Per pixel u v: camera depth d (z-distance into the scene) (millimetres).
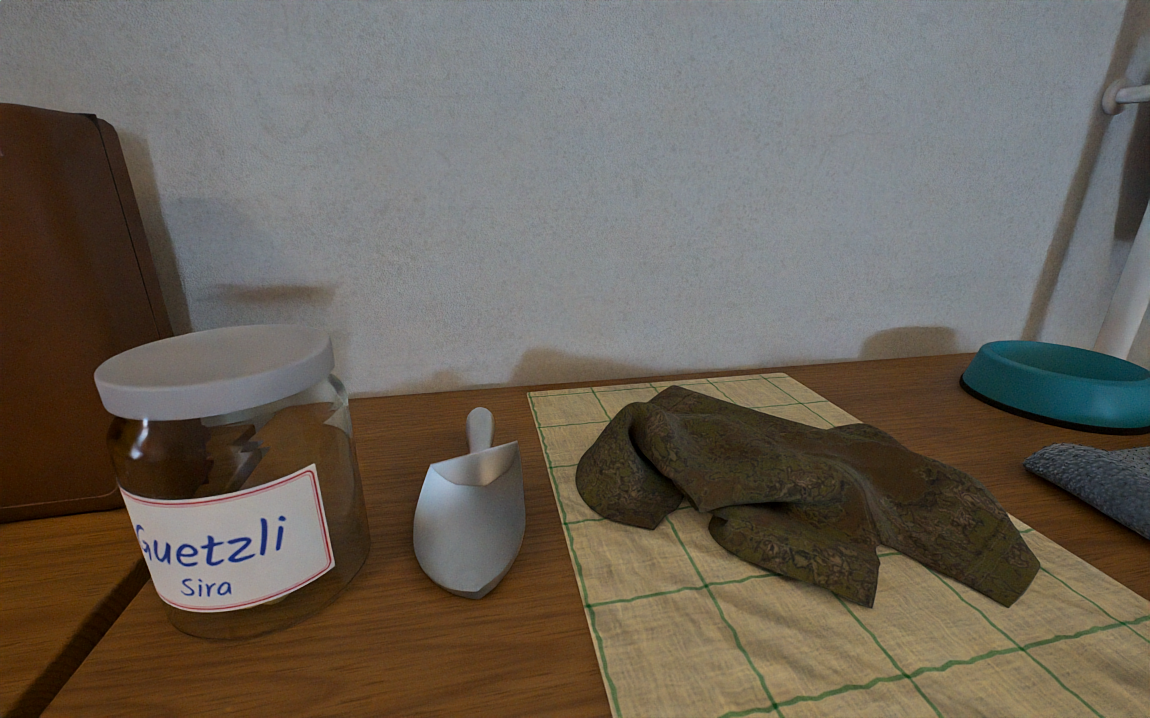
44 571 298
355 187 443
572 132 467
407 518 318
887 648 233
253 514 212
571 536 303
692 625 243
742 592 263
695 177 507
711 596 261
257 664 222
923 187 569
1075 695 213
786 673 220
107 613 281
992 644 236
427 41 418
